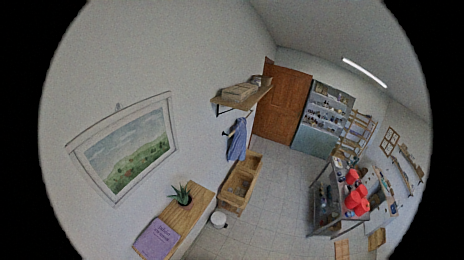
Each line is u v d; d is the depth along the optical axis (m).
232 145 1.232
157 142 0.422
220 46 0.594
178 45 0.354
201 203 0.631
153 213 0.461
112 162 0.241
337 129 2.605
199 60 0.498
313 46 1.478
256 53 1.219
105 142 0.212
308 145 2.931
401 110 0.901
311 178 2.350
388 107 1.460
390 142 1.310
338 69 1.992
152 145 0.400
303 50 2.064
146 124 0.351
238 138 1.178
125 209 0.293
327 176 2.391
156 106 0.370
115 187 0.251
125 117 0.265
